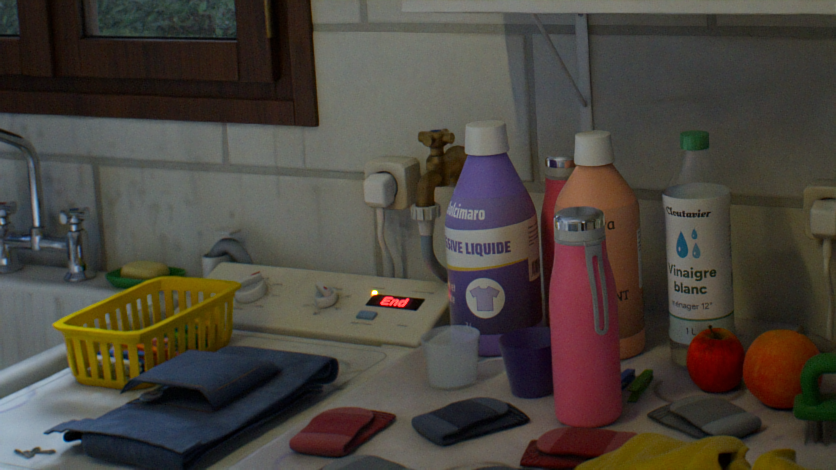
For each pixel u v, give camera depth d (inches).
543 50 74.35
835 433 56.03
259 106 81.89
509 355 67.74
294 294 77.59
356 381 67.54
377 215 76.99
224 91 83.40
